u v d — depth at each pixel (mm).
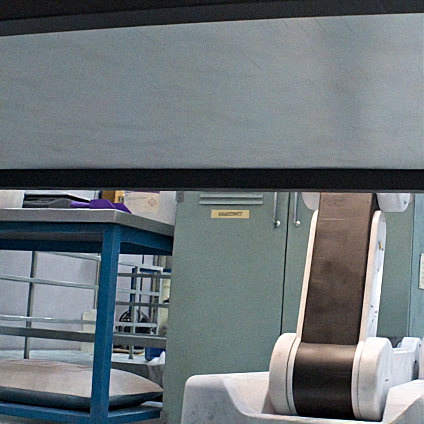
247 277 2547
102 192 10251
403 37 693
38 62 787
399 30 677
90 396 2383
